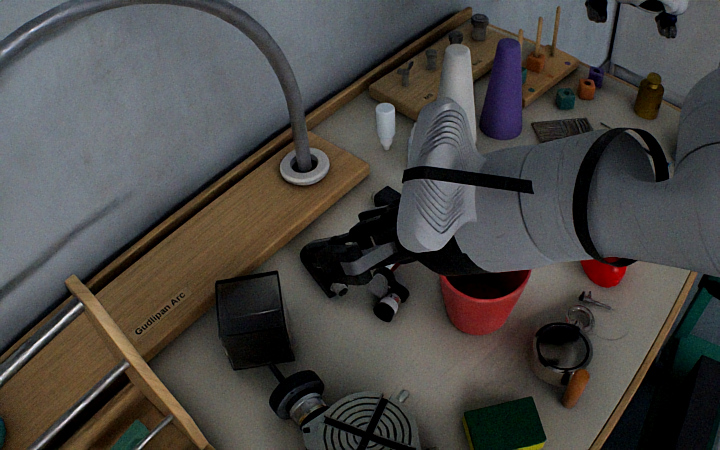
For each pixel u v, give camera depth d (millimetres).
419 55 1100
